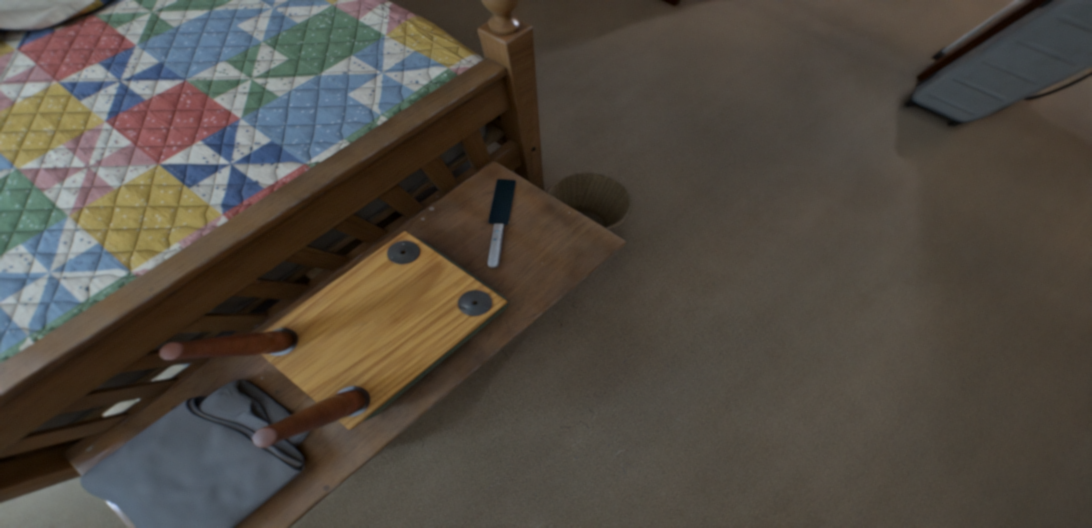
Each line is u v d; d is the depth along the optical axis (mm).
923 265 1088
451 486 911
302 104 556
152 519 472
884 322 1035
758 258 1099
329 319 530
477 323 526
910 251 1103
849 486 905
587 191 1005
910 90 1297
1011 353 1005
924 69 1327
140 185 512
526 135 769
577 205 1109
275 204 481
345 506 899
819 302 1054
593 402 972
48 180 516
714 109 1277
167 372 1004
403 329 524
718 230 1129
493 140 832
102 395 545
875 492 901
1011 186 1171
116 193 508
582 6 1441
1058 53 936
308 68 578
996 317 1037
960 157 1207
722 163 1206
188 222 493
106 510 900
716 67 1337
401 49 587
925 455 926
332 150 529
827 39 1377
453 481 915
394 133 516
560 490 907
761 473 916
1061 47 925
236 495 482
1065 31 897
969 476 911
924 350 1009
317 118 547
